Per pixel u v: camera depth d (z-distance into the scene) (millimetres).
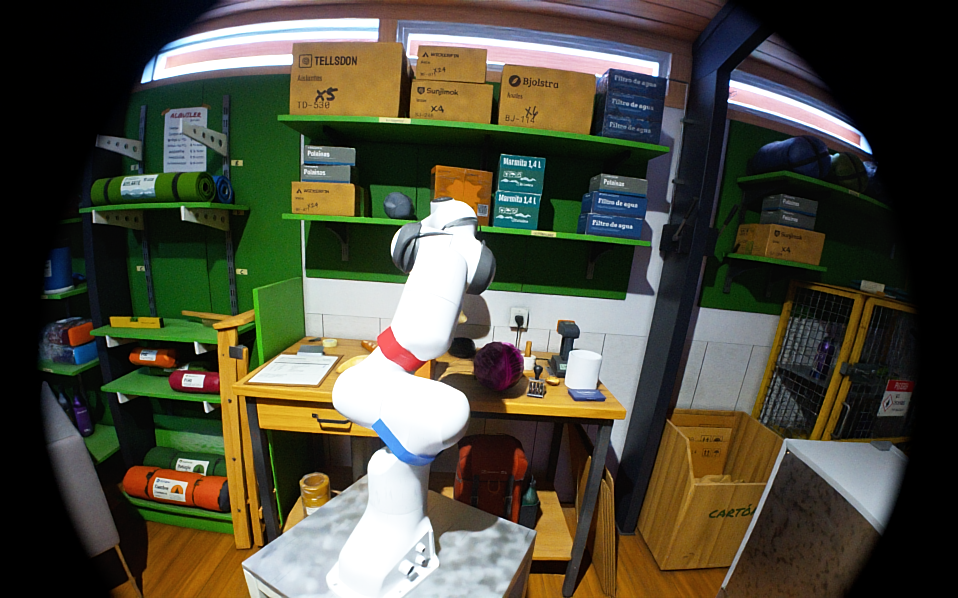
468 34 1347
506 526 853
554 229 1553
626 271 1612
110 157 1325
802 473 950
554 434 1788
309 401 1154
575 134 1177
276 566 684
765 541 1050
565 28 1320
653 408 1619
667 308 1557
